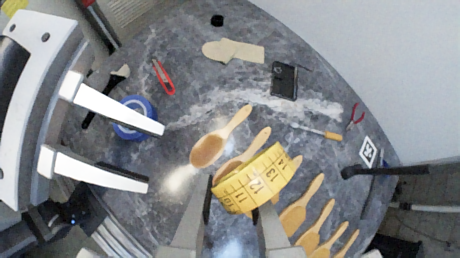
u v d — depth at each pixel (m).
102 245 0.276
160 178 0.371
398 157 0.479
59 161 0.051
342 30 0.381
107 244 0.281
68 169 0.053
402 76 0.298
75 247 0.759
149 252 0.315
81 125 0.360
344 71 0.491
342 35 0.394
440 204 0.414
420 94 0.264
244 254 0.347
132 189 0.070
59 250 0.688
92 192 0.323
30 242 0.081
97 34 0.787
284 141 0.429
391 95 0.375
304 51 0.516
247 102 0.442
